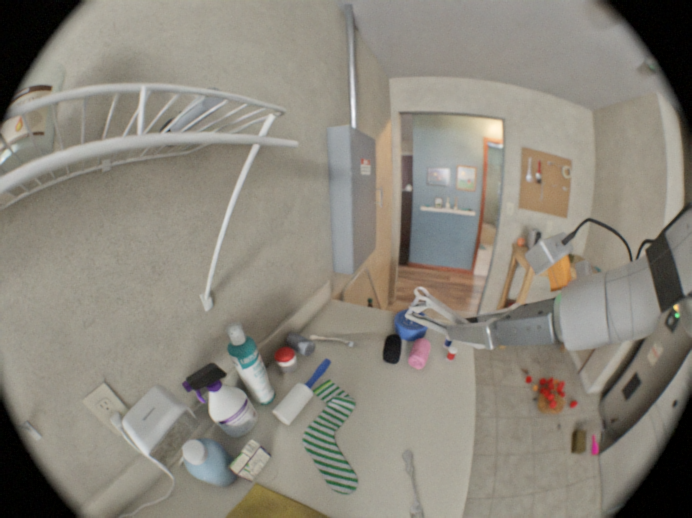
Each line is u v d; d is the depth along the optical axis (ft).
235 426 1.102
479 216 8.754
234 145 1.293
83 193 0.432
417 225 10.223
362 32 2.701
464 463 0.879
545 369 3.868
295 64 1.590
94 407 0.383
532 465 1.711
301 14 1.327
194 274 1.180
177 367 1.033
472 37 2.159
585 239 4.010
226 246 1.413
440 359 1.896
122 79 0.382
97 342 0.530
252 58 1.125
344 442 1.193
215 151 1.161
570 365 3.560
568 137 3.272
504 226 5.367
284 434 1.236
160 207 0.893
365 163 2.953
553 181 4.060
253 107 1.339
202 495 0.596
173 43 0.522
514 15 1.000
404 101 5.205
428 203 9.601
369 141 3.010
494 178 14.330
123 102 0.464
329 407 1.459
